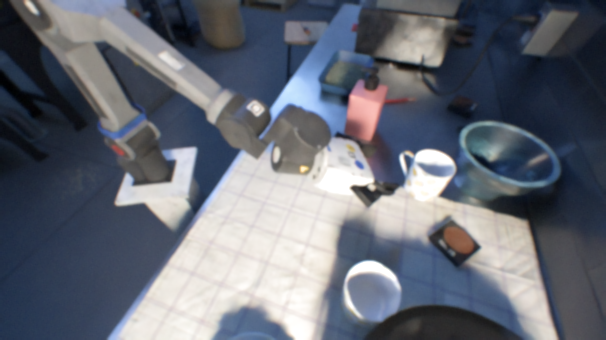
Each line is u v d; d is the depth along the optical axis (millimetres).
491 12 1099
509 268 470
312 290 439
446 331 322
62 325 1168
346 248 489
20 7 307
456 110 758
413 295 437
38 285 1274
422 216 536
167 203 675
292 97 804
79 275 1306
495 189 489
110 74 437
